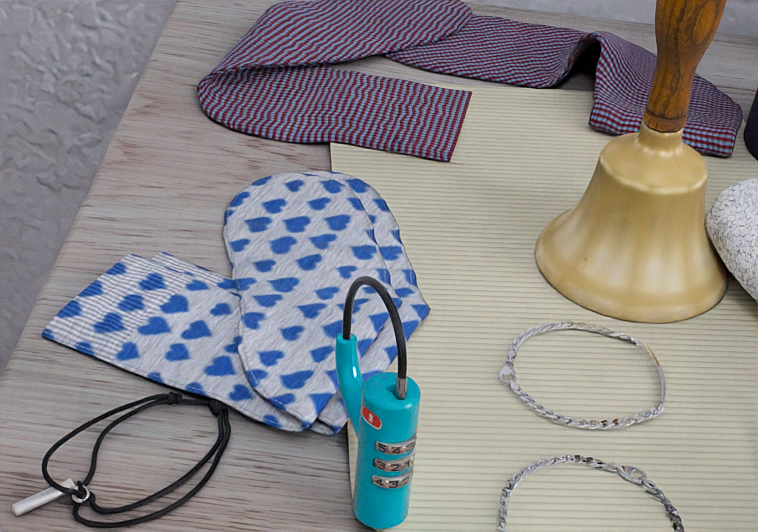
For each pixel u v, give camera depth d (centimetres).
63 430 55.4
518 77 79.3
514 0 88.2
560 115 76.3
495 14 85.6
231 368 58.2
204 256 64.8
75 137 96.5
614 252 62.9
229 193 68.8
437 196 69.4
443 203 69.0
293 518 52.8
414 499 53.5
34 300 104.4
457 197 69.5
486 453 55.8
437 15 83.6
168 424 56.1
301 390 56.3
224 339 59.6
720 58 83.5
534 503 53.9
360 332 58.8
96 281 62.1
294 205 67.4
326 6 83.8
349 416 52.1
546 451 56.1
